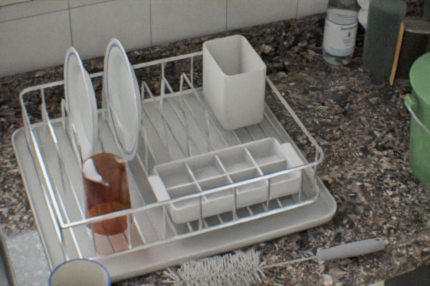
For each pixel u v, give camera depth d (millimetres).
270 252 1240
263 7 1625
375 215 1312
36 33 1450
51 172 1305
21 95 1340
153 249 1229
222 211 1247
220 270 1160
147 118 1482
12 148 1402
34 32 1447
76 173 1356
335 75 1619
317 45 1702
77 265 1106
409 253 1247
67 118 1420
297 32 1670
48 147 1405
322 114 1518
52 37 1468
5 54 1445
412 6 1759
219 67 1363
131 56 1539
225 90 1359
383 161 1419
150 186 1341
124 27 1520
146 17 1528
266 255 1235
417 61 1351
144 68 1566
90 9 1470
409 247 1257
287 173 1323
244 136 1454
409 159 1404
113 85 1367
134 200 1312
